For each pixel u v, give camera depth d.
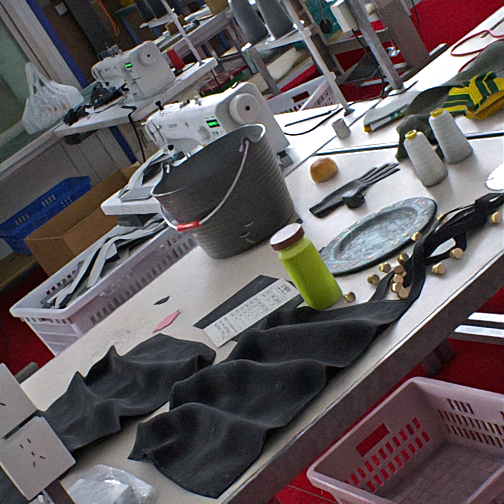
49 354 5.864
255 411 2.086
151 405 2.399
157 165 4.359
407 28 6.683
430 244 2.282
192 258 3.153
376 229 2.593
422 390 3.165
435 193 2.598
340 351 2.123
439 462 3.148
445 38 7.130
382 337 2.109
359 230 2.636
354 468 3.107
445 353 3.600
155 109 5.958
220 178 2.851
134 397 2.486
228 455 2.012
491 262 2.140
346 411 1.995
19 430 1.724
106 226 5.633
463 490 2.979
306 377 2.069
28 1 7.605
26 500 2.327
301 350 2.209
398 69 6.792
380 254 2.420
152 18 6.156
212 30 7.425
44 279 7.267
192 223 2.911
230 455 2.009
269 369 2.127
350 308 2.293
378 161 3.019
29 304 4.944
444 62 3.512
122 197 4.252
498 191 2.414
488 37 3.490
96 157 7.856
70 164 7.771
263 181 2.909
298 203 3.073
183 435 2.159
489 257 2.162
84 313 4.511
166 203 2.941
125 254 4.801
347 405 1.995
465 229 2.281
